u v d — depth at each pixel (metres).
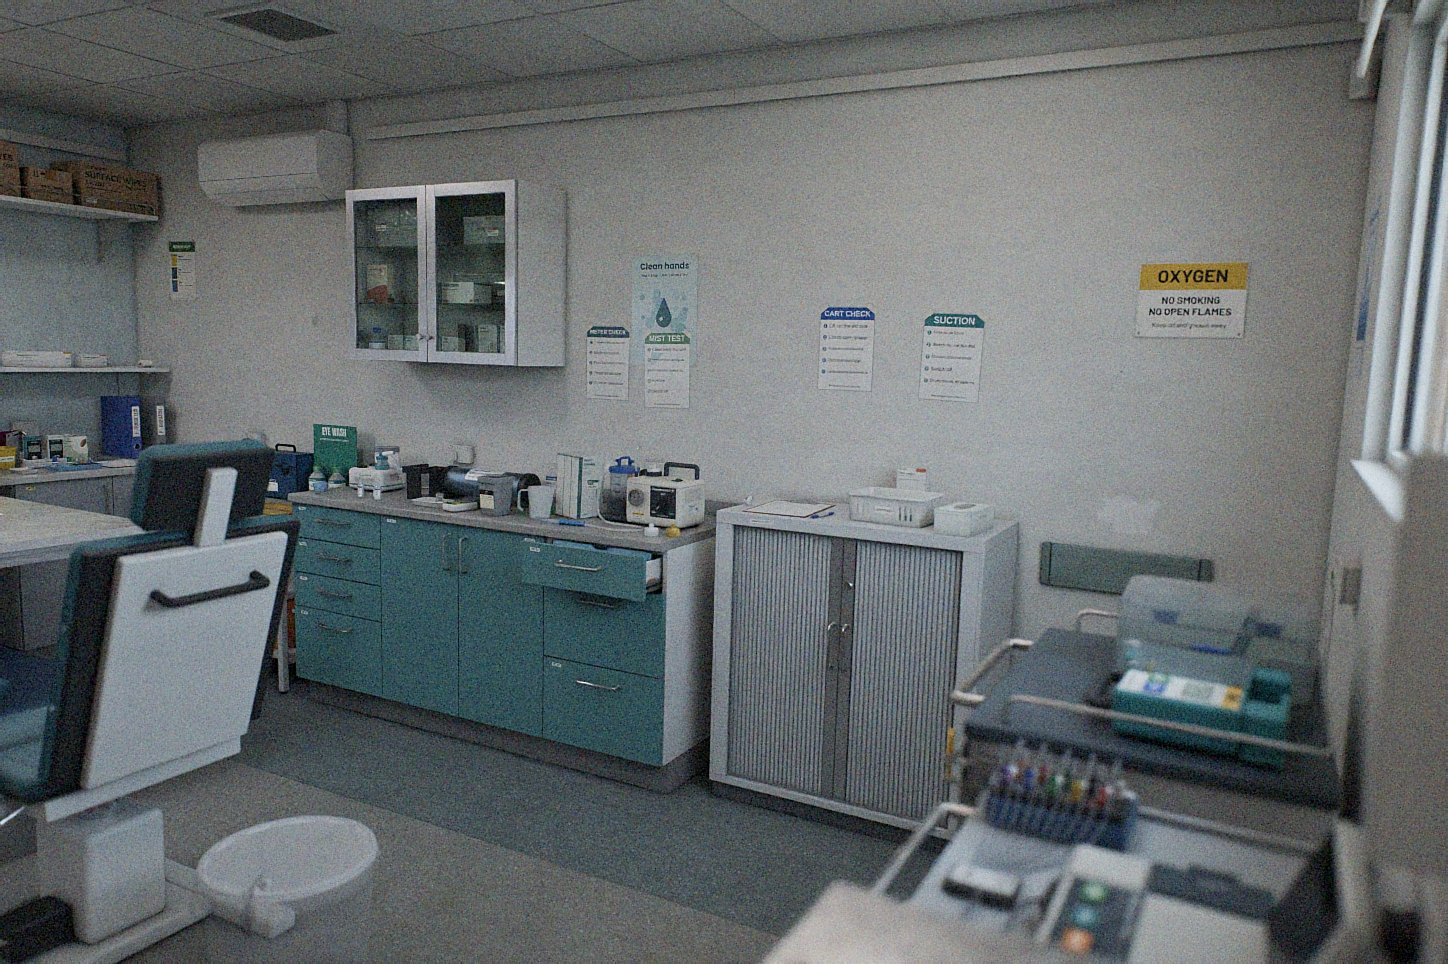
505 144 4.247
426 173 4.465
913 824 3.198
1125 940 0.991
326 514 4.134
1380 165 2.456
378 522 3.999
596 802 3.473
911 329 3.506
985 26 3.294
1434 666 0.719
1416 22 2.016
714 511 3.925
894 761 3.239
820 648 3.319
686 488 3.590
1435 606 0.715
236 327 5.153
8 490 4.505
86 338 5.303
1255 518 3.065
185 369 5.375
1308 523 3.001
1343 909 0.832
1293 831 1.420
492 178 4.296
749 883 2.972
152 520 2.159
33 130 5.005
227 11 3.413
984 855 1.298
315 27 3.564
